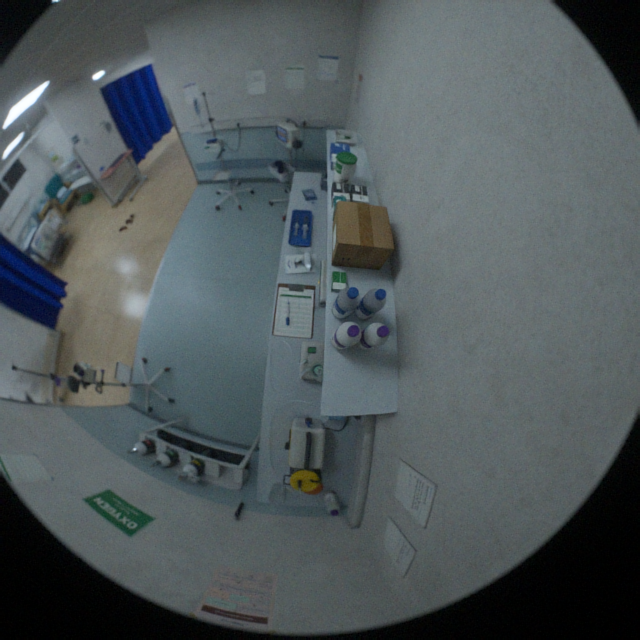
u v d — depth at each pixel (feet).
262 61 4.489
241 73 4.847
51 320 4.710
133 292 6.833
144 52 6.960
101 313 6.249
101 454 1.467
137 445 2.241
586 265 0.256
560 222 0.393
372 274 2.544
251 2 2.394
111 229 8.509
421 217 1.822
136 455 2.141
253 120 6.560
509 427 0.469
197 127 6.610
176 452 2.665
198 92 5.291
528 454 0.260
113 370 5.214
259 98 5.830
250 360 5.967
